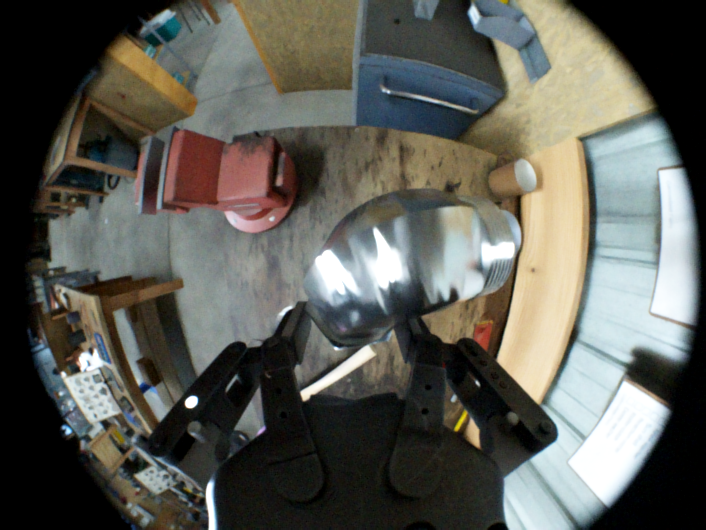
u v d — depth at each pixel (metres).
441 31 0.259
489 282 0.052
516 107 0.306
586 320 0.259
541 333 0.309
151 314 1.062
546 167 0.275
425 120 0.541
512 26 0.138
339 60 0.776
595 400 0.179
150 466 0.550
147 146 0.137
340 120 1.132
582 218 0.210
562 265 0.266
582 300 0.277
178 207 0.238
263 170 0.222
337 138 0.344
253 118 1.073
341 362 0.428
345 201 0.369
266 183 0.226
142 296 0.808
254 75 0.981
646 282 0.115
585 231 0.213
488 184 0.376
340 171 0.358
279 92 1.033
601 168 0.190
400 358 0.436
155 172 0.164
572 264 0.240
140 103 0.547
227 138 1.083
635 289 0.140
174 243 1.189
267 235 0.371
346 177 0.361
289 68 0.801
